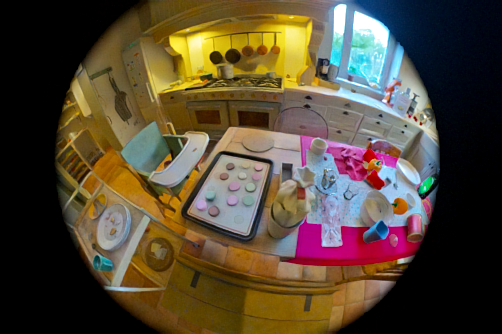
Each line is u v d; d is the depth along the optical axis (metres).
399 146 1.191
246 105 1.469
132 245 0.363
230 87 1.378
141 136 0.732
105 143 2.307
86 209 0.434
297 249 0.376
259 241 0.413
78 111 1.347
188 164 0.653
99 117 1.098
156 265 0.595
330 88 1.366
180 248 0.720
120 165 1.818
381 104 1.191
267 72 1.550
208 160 0.711
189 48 1.607
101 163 1.903
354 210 0.444
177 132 2.194
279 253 0.376
